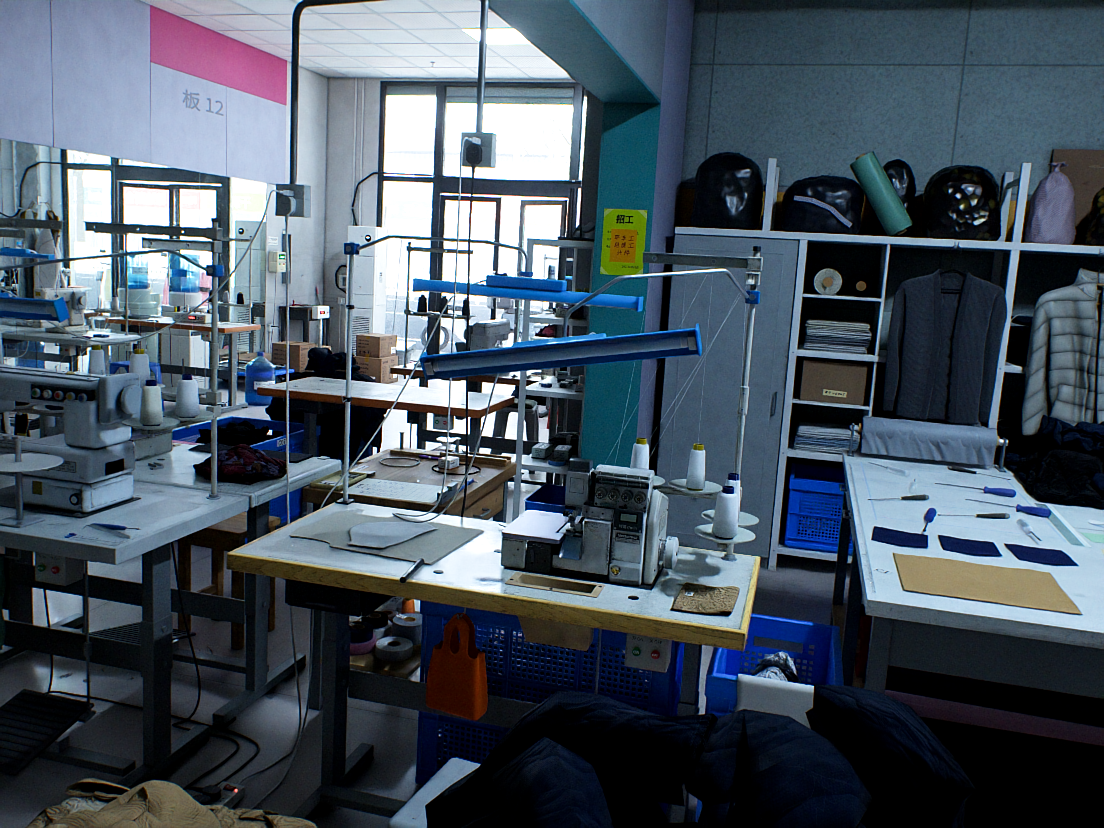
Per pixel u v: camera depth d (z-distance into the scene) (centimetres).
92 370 273.7
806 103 489.7
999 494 313.4
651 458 503.7
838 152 488.7
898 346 445.6
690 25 490.6
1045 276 470.6
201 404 844.0
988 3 461.7
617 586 216.1
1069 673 199.6
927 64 472.3
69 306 691.1
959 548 247.8
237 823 167.6
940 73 471.3
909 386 443.0
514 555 223.1
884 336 494.4
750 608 207.3
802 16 484.8
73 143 813.0
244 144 1051.7
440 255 1206.4
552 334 900.7
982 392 436.9
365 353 1060.7
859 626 321.4
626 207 436.8
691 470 239.2
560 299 255.2
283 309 1149.8
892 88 478.0
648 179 432.5
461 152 234.8
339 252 1241.2
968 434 355.2
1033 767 221.3
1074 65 455.4
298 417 546.8
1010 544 253.6
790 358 465.1
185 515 252.1
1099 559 245.9
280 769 272.8
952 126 472.9
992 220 438.4
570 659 250.9
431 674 214.0
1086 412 426.4
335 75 1200.3
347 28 940.3
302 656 338.2
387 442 747.3
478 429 488.1
